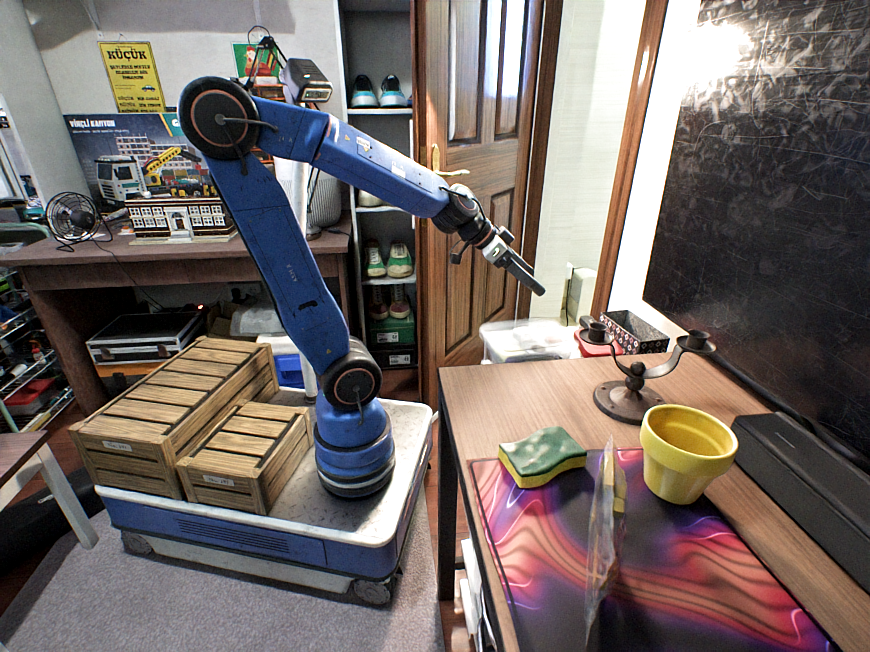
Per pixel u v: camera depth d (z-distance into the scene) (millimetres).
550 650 408
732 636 418
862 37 509
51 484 1163
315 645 1051
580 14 1839
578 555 495
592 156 2384
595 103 2264
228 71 1814
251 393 1373
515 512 547
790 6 593
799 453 549
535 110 1912
